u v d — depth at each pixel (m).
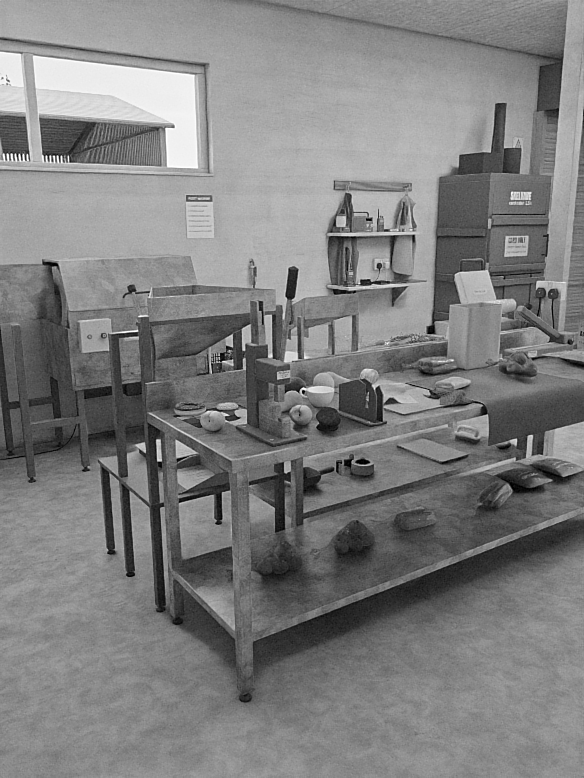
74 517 3.402
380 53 5.469
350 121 5.438
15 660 2.288
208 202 4.898
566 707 2.045
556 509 2.889
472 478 3.246
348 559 2.477
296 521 2.866
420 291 6.223
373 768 1.823
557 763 1.834
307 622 2.491
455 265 6.047
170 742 1.921
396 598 2.645
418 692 2.116
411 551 2.532
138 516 3.407
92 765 1.841
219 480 2.627
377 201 5.746
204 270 4.990
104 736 1.945
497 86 6.252
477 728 1.963
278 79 5.017
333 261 5.597
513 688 2.130
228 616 2.124
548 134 6.734
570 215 3.322
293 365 2.613
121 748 1.900
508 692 2.112
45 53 4.184
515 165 6.024
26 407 3.770
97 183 4.446
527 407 2.473
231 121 4.877
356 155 5.535
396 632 2.426
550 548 3.037
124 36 4.359
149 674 2.211
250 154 5.011
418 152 5.888
